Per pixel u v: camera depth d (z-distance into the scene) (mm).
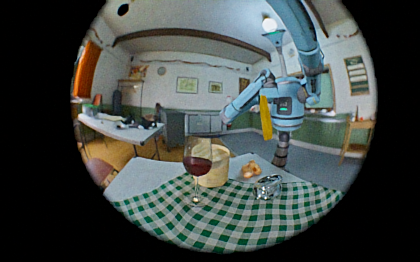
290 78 544
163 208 71
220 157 278
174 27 1542
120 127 474
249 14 1264
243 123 3474
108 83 1028
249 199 156
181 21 1400
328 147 772
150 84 2310
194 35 1797
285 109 549
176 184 200
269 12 1076
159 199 99
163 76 2495
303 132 1543
